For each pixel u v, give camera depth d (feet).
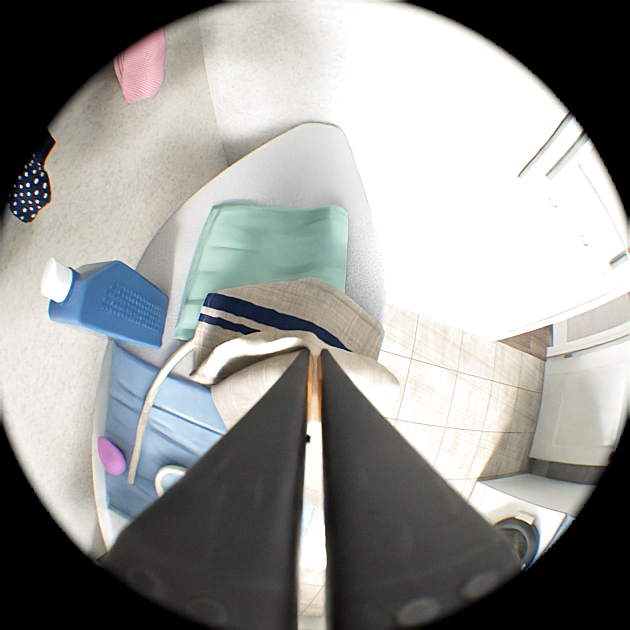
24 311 0.404
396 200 1.883
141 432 0.675
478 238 1.875
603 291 1.145
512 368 3.950
